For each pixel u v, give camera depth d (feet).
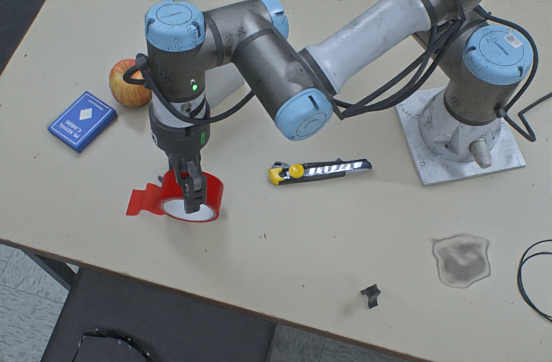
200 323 3.598
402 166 3.085
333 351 5.051
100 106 3.166
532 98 3.281
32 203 2.980
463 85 2.667
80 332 3.570
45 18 3.518
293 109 1.958
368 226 2.934
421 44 2.825
